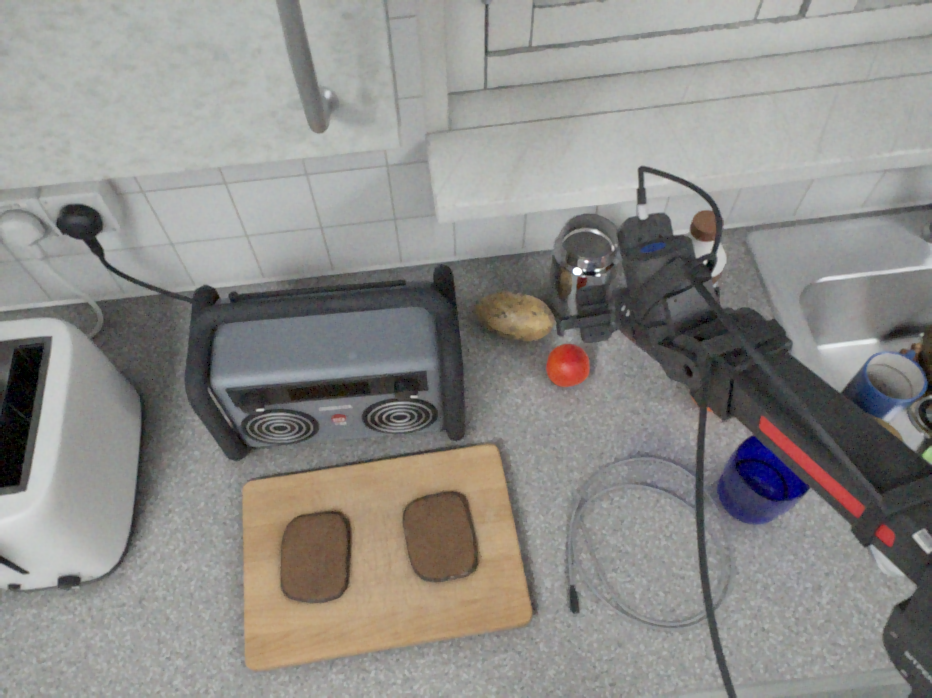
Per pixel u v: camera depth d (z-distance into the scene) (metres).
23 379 0.861
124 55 0.418
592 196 0.879
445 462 0.947
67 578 0.863
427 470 0.942
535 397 1.012
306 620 0.858
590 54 0.930
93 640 0.877
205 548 0.925
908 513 0.488
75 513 0.807
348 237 1.059
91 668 0.863
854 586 0.881
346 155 0.929
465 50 0.903
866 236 1.122
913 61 0.953
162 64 0.425
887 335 1.232
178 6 0.397
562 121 0.925
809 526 0.916
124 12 0.397
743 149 0.893
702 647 0.853
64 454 0.795
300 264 1.098
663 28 0.914
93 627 0.884
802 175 0.893
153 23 0.404
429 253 1.111
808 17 0.926
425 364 0.833
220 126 0.465
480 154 0.903
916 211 1.140
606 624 0.867
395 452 0.979
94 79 0.428
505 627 0.853
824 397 0.562
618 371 1.028
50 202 0.891
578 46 0.918
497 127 0.924
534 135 0.915
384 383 0.848
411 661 0.854
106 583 0.909
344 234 1.053
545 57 0.925
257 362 0.837
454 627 0.850
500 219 1.065
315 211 1.007
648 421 0.990
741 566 0.895
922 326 1.221
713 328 0.623
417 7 0.782
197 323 0.817
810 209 1.130
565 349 0.990
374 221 1.037
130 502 0.930
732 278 1.096
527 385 1.021
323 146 0.488
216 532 0.935
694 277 0.531
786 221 1.144
